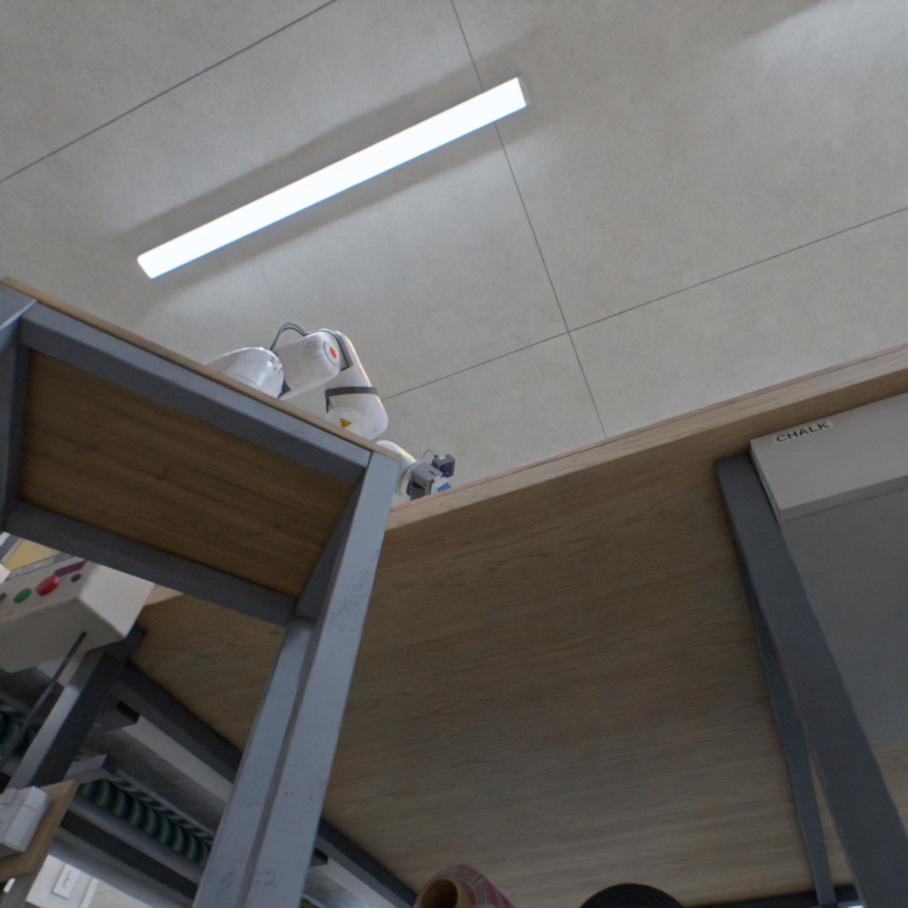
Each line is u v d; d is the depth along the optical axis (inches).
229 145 88.75
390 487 28.96
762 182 91.87
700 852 65.84
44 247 97.35
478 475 124.66
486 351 108.25
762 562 29.06
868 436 31.01
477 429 118.02
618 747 53.18
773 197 93.13
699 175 91.28
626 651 45.23
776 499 30.39
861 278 100.59
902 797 58.58
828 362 109.65
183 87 84.47
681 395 113.63
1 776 45.64
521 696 48.62
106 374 26.13
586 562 39.72
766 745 53.00
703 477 35.60
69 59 82.52
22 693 51.31
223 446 29.87
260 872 16.82
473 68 83.24
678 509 37.05
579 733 51.84
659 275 100.23
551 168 90.67
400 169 90.70
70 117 86.59
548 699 48.87
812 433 32.52
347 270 99.64
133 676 45.70
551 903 74.42
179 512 32.39
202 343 107.24
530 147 89.00
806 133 88.01
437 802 59.10
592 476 35.54
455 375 111.07
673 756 54.08
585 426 117.65
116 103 85.59
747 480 32.89
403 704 49.27
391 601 41.93
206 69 83.40
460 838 63.78
